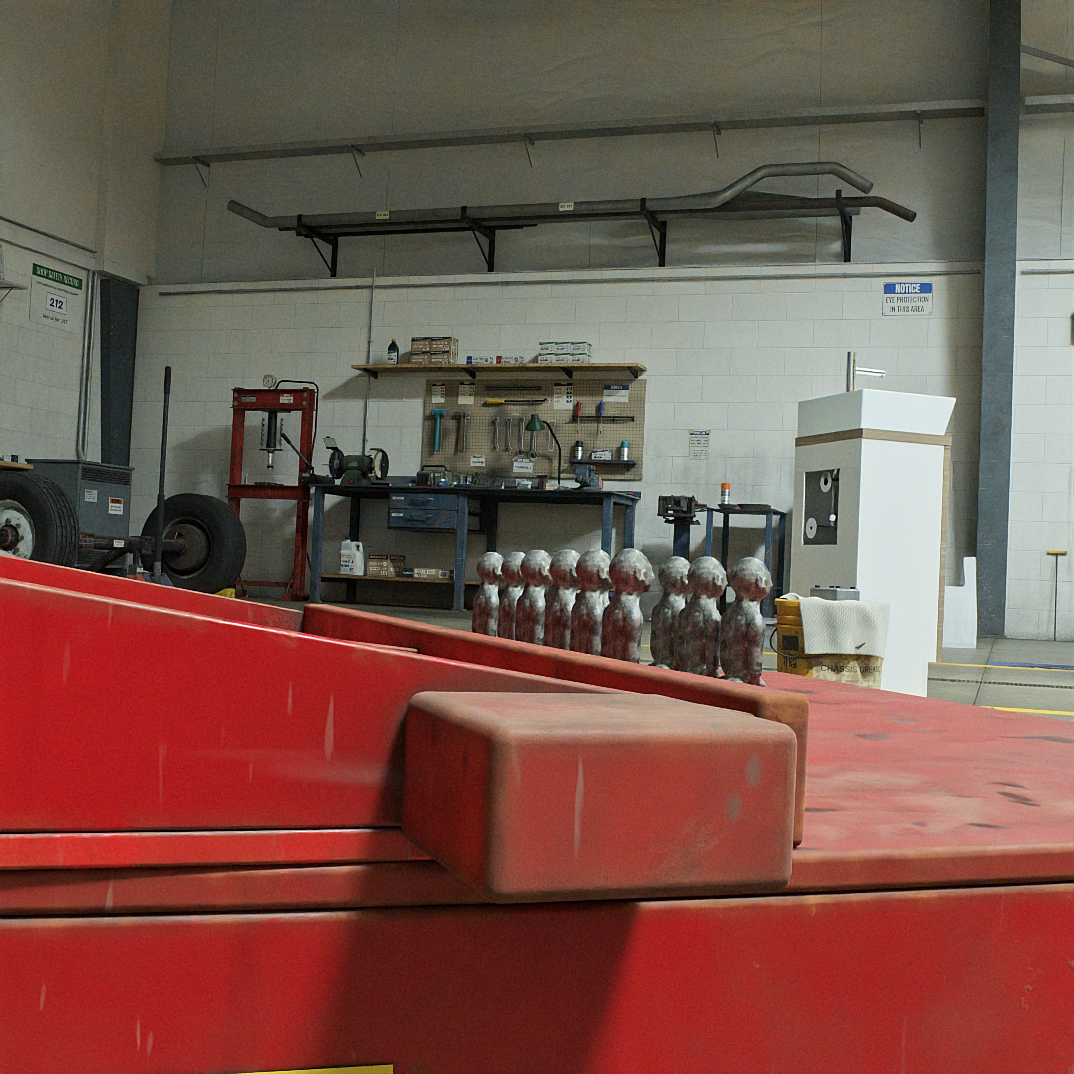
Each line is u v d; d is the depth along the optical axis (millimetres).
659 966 253
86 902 222
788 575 10007
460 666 243
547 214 10293
